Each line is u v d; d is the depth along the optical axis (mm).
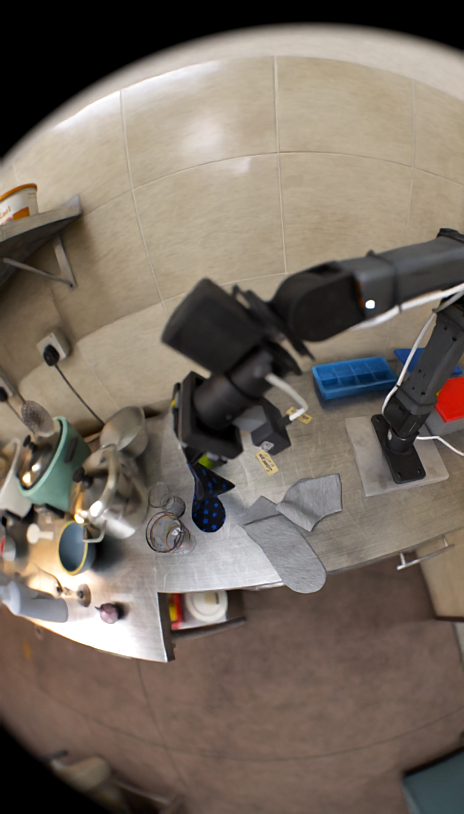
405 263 178
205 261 400
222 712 652
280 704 717
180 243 346
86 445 549
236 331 174
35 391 436
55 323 335
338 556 429
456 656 800
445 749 385
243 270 444
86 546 373
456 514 462
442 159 223
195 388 256
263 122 152
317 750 515
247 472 536
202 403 236
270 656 887
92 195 149
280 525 455
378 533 452
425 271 185
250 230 370
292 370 238
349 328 222
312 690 773
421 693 700
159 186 217
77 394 479
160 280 398
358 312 210
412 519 464
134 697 583
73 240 208
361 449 544
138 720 469
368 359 711
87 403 573
